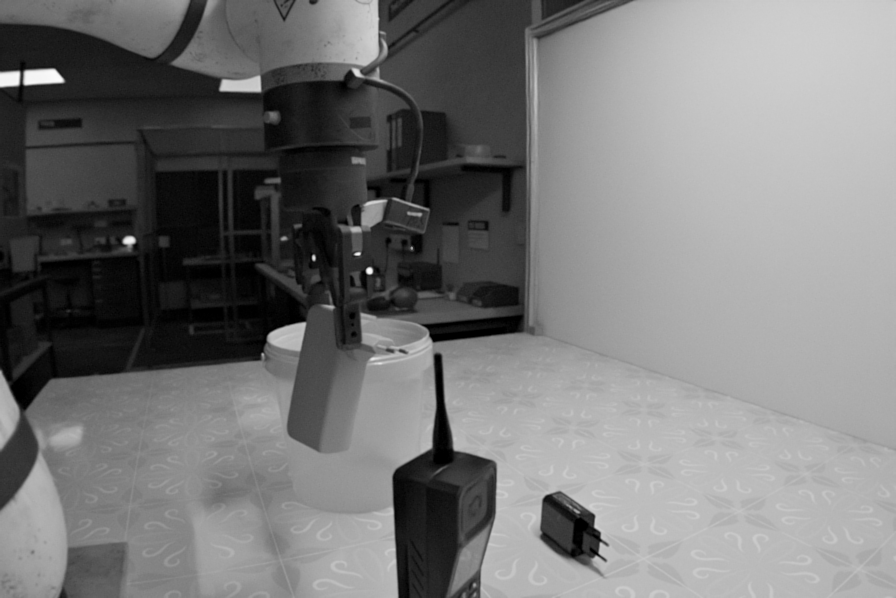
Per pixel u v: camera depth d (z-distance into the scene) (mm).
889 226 701
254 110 6956
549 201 1513
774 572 467
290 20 392
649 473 711
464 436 857
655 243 1173
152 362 4464
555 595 469
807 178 828
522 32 2041
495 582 492
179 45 431
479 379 1163
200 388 1065
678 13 1030
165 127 4582
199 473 696
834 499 589
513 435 860
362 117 429
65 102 5783
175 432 832
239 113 6871
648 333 1212
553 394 1060
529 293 1585
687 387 1081
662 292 1165
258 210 7174
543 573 504
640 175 1194
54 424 817
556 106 1444
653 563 508
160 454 745
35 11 326
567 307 1477
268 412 946
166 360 4546
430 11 2765
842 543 494
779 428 836
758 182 920
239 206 7045
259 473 710
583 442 826
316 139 413
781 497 613
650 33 1109
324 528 583
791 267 874
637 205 1212
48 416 850
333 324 479
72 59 4322
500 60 2202
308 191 432
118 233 6354
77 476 647
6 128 3682
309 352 491
